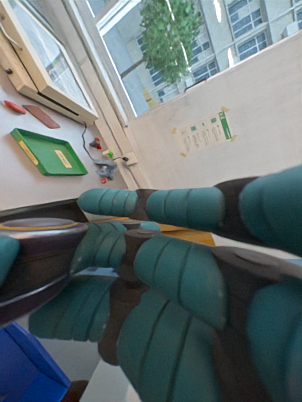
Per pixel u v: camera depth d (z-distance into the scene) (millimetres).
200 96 537
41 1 557
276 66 444
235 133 546
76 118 544
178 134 613
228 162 593
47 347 210
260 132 520
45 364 167
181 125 596
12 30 345
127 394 51
